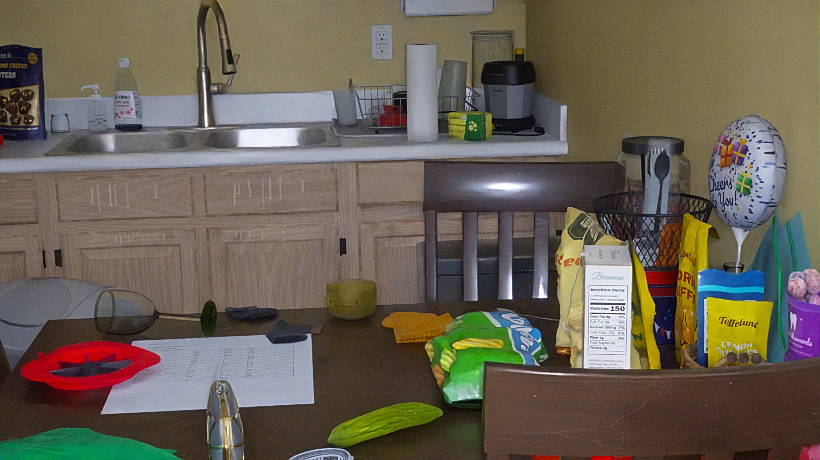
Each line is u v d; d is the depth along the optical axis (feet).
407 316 7.095
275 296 10.991
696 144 7.419
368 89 12.724
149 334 6.958
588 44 10.049
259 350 6.617
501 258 8.127
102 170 10.641
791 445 4.080
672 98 7.858
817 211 5.717
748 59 6.513
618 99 9.179
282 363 6.390
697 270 5.894
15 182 10.518
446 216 11.058
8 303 9.349
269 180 10.751
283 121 12.629
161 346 6.720
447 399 5.630
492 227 11.055
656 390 3.895
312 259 10.950
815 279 4.970
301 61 12.587
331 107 12.654
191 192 10.708
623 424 3.963
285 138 12.227
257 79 12.581
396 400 5.816
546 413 3.964
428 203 8.129
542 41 11.910
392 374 6.192
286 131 12.215
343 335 6.872
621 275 5.293
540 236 8.109
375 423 5.280
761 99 6.353
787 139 6.035
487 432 4.038
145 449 5.088
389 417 5.332
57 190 10.582
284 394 5.919
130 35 12.349
